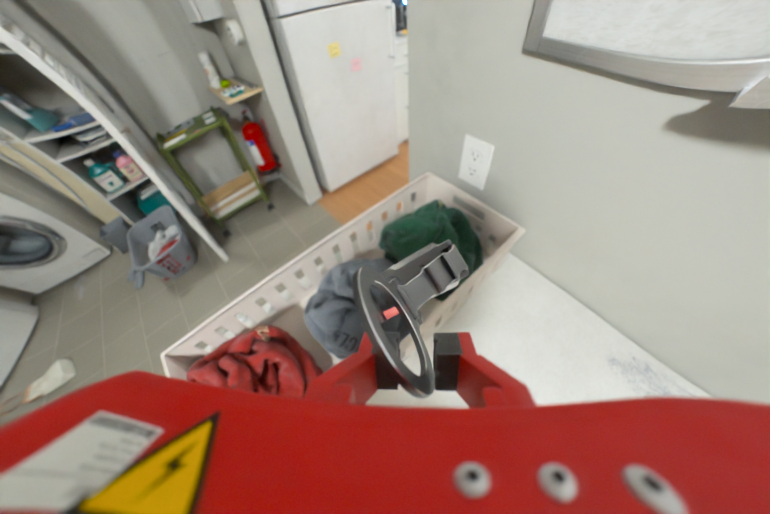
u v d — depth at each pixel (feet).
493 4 1.042
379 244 1.946
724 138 0.760
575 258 1.576
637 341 1.491
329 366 1.576
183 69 4.193
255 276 5.227
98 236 5.817
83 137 4.363
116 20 3.332
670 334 1.281
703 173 0.840
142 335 4.522
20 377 4.133
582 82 0.986
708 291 1.029
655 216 1.054
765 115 0.696
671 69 0.732
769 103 0.593
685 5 0.668
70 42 3.219
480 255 1.838
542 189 1.492
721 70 0.675
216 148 5.607
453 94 1.562
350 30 4.188
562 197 1.415
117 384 0.194
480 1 1.072
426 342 1.642
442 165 2.057
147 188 6.476
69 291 5.345
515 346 1.574
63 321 4.822
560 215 1.494
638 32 0.747
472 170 1.821
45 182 4.855
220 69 4.636
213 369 1.141
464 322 1.701
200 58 4.108
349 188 6.691
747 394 1.156
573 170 1.270
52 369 3.970
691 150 0.831
